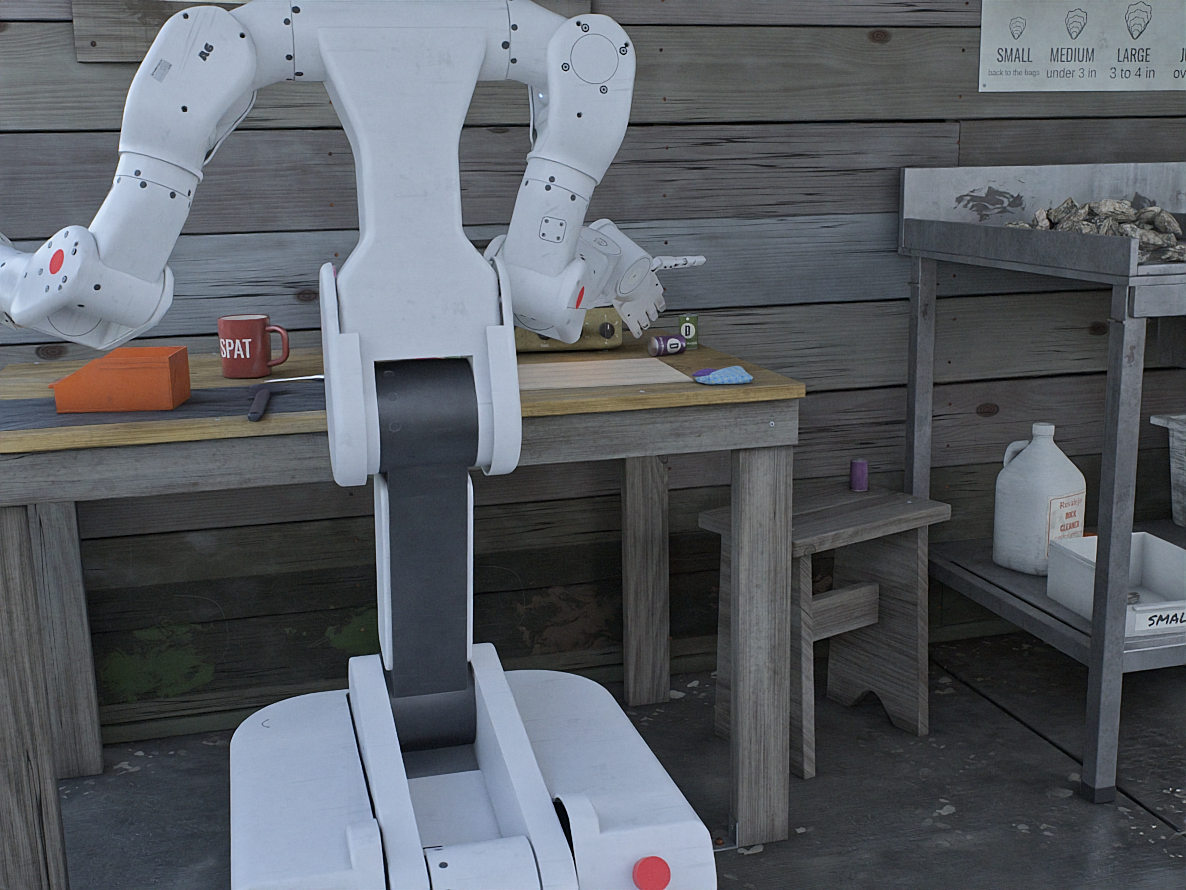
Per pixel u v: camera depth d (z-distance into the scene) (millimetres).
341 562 2700
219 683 2684
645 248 2737
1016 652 3074
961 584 2750
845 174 2819
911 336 2864
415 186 1606
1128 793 2405
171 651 2645
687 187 2734
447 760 1978
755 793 2226
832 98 2778
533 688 1916
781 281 2829
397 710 1791
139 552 2592
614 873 1496
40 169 2412
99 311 1560
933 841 2248
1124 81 2945
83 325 1626
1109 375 2235
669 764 2546
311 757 1710
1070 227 2609
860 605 2650
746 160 2756
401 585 1721
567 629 2856
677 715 2766
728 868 2176
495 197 2636
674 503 2866
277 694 2720
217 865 2213
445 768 1979
